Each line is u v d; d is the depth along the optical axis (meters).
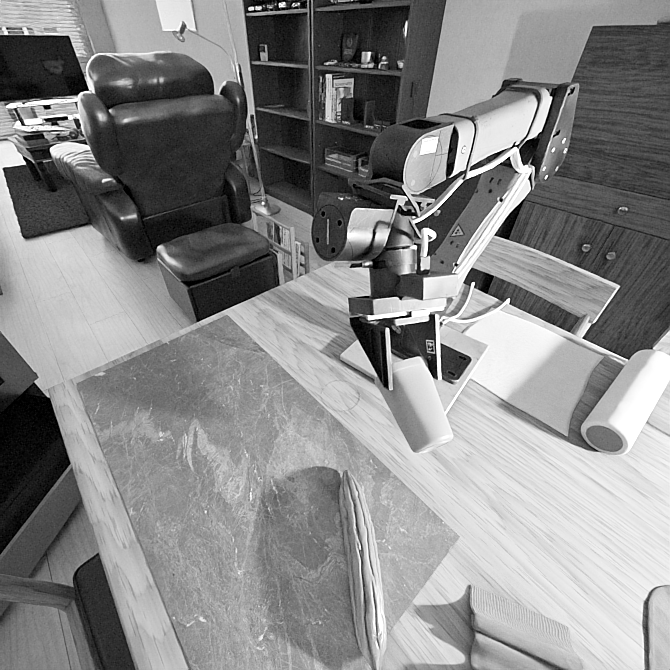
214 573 0.378
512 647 0.323
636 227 1.301
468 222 0.502
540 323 0.717
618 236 1.354
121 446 0.495
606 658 0.328
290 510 0.429
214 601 0.359
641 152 1.205
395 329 0.649
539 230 1.562
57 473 1.185
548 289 0.866
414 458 0.484
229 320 0.718
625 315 1.451
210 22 3.350
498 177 0.479
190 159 2.140
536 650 0.315
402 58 2.067
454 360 0.600
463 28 1.778
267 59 2.692
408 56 1.798
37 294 2.083
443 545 0.400
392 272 0.386
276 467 0.472
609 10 1.374
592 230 1.410
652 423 0.531
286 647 0.332
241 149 3.143
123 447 0.494
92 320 1.894
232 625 0.345
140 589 0.368
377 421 0.531
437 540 0.404
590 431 0.488
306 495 0.443
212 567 0.382
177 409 0.545
